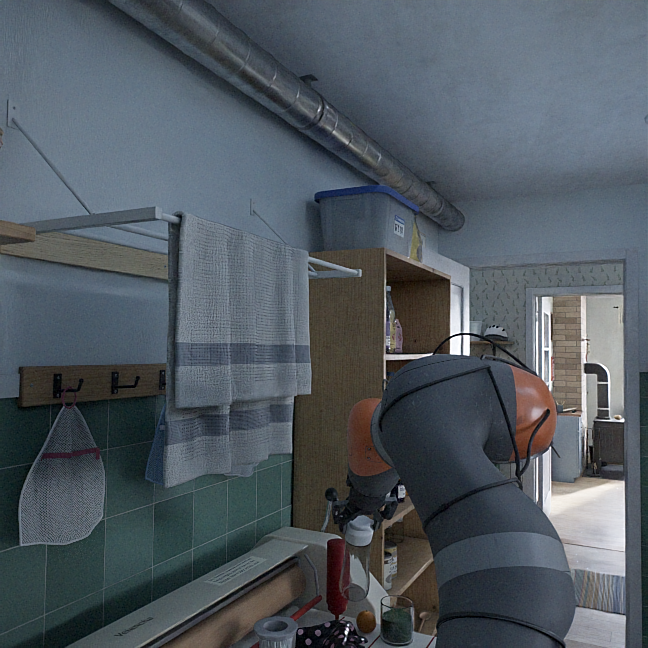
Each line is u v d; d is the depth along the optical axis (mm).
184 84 1571
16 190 1138
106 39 1338
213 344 1068
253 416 1225
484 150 2654
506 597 562
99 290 1314
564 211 3315
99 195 1316
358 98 2121
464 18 1603
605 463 8414
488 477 643
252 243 1190
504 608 556
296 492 2032
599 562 4565
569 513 5944
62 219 1049
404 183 2650
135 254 1386
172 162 1528
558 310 8010
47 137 1200
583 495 6700
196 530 1600
